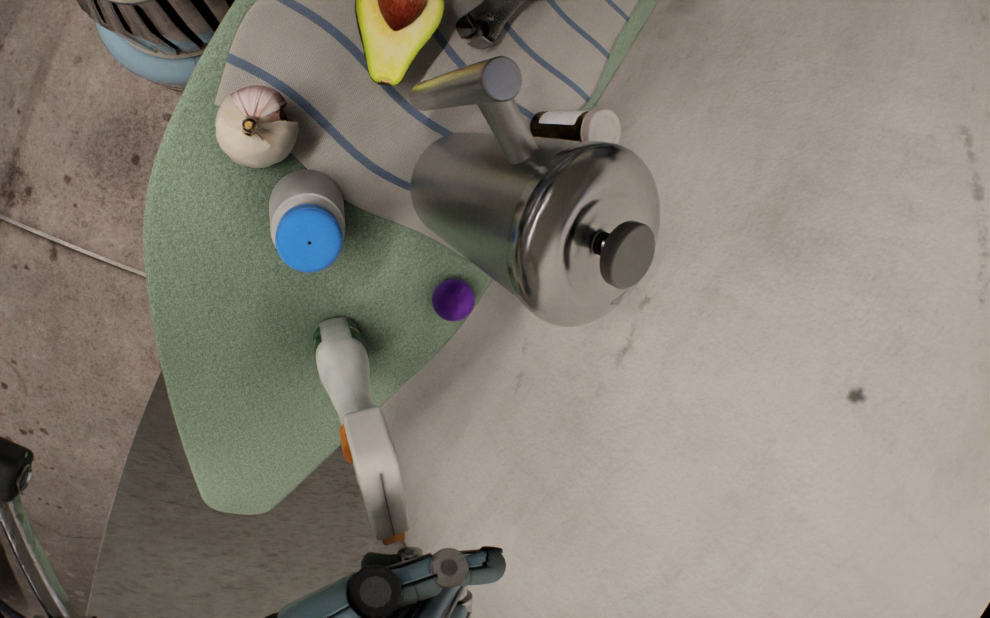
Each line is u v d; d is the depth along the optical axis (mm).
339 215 207
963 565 95
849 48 248
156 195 199
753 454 247
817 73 277
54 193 584
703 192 361
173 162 198
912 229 189
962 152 156
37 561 54
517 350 500
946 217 166
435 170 247
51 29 412
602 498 333
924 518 130
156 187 197
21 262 574
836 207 246
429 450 569
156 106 670
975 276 143
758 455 243
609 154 153
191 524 338
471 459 492
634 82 498
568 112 291
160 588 242
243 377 291
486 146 211
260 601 308
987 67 129
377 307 335
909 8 189
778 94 312
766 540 211
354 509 541
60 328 702
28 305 618
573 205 150
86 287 722
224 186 225
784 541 200
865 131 231
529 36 289
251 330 280
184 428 275
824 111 267
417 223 319
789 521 204
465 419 531
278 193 212
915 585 115
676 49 450
